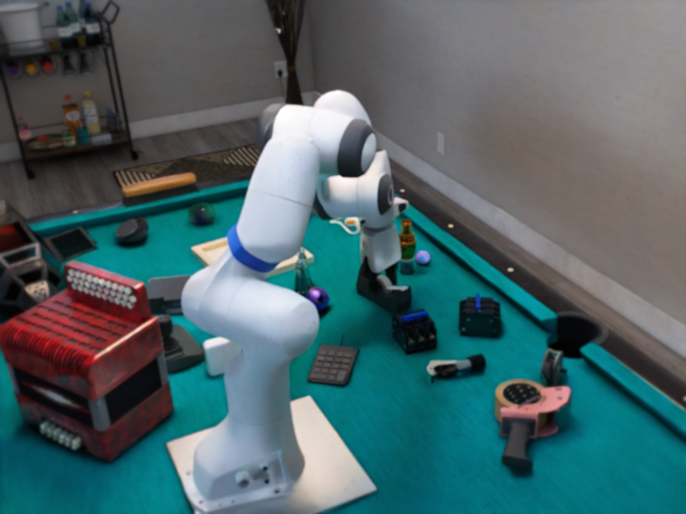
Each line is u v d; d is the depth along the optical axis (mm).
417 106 4484
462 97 4021
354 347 1798
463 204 4231
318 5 5468
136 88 5381
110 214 2470
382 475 1467
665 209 2917
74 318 1569
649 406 1556
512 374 1713
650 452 1486
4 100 5089
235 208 2554
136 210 2499
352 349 1792
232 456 1391
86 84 5244
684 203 2827
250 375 1321
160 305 1996
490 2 3617
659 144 2871
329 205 1762
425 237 2304
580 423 1565
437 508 1390
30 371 1540
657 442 1508
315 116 1376
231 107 5684
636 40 2860
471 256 2103
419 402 1646
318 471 1471
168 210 2559
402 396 1666
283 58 5703
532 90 3478
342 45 5249
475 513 1376
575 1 3103
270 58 5665
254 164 4939
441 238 2204
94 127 5191
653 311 3079
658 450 1490
